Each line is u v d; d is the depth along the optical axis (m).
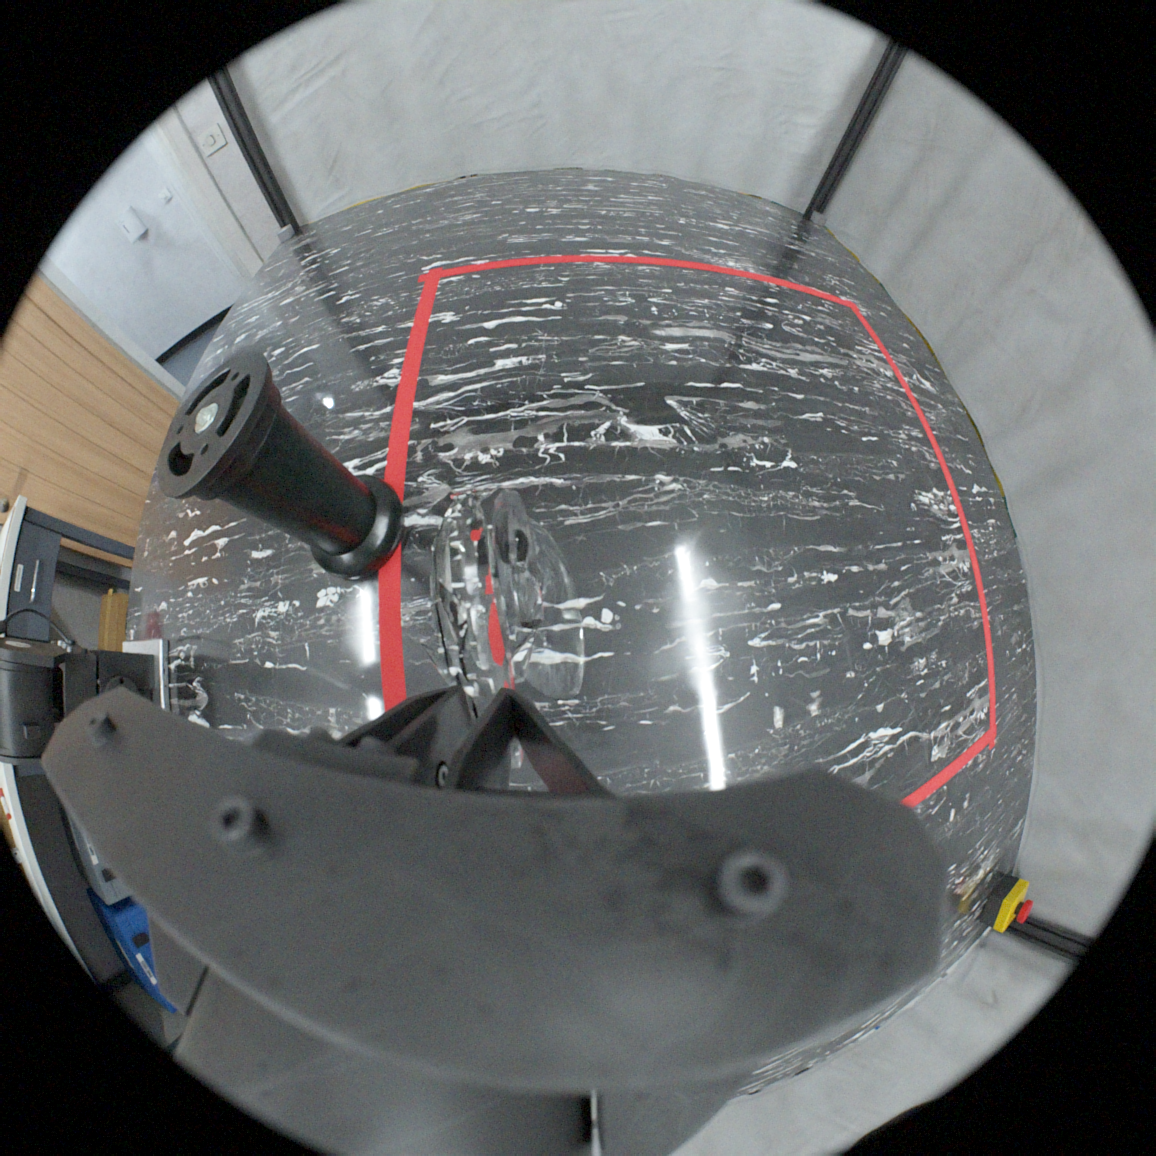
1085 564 0.152
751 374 0.273
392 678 0.204
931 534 0.254
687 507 0.238
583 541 0.229
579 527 0.231
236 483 0.093
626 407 0.254
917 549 0.248
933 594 0.240
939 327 0.315
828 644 0.224
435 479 0.233
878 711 0.214
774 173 0.363
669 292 0.294
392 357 0.257
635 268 0.302
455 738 0.081
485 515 0.229
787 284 0.325
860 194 0.292
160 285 0.685
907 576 0.241
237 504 0.107
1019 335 0.164
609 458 0.243
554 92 0.222
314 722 0.193
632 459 0.244
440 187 0.367
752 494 0.244
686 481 0.243
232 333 0.272
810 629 0.225
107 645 0.484
